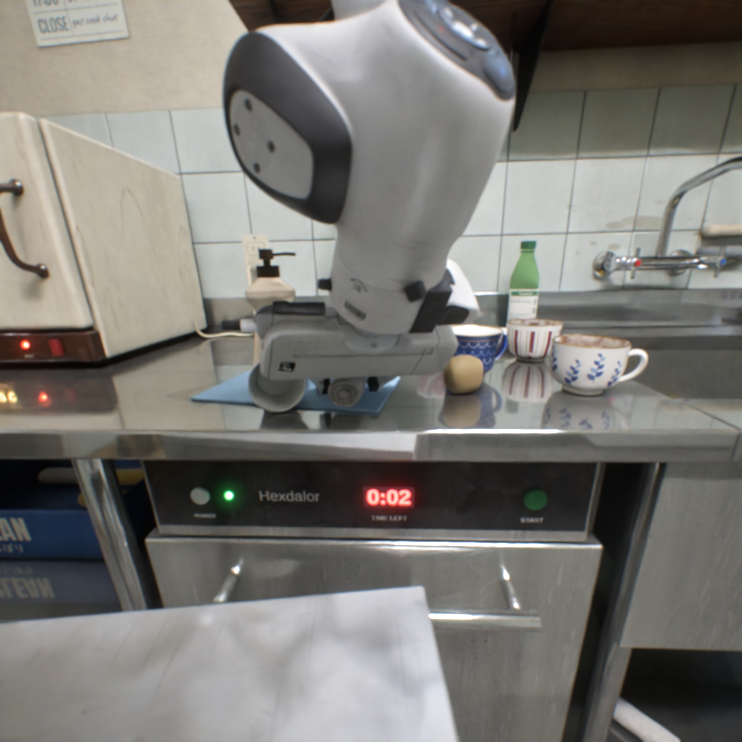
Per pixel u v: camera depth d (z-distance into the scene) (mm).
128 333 647
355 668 215
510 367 555
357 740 182
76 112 816
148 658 223
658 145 780
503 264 873
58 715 195
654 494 376
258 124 208
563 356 417
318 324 314
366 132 189
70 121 819
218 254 897
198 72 781
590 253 856
